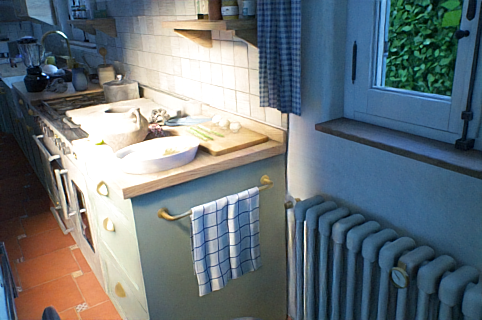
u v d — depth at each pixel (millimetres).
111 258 1776
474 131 1076
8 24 5648
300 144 1549
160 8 2242
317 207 1365
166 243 1425
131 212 1333
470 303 937
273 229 1696
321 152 1463
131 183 1300
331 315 1459
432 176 1119
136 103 2221
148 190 1320
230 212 1453
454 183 1071
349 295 1283
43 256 2614
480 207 1028
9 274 637
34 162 3556
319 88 1397
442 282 993
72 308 2141
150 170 1360
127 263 1584
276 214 1683
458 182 1061
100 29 2847
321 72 1374
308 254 1409
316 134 1463
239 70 1750
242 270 1572
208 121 1885
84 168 1803
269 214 1661
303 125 1509
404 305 1114
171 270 1467
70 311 2120
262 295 1764
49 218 3094
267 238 1690
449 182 1082
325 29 1327
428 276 1021
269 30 1362
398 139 1210
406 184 1195
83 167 1816
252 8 1426
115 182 1317
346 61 1403
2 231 2945
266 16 1346
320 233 1332
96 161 1507
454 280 985
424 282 1030
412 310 1150
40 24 5186
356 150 1324
